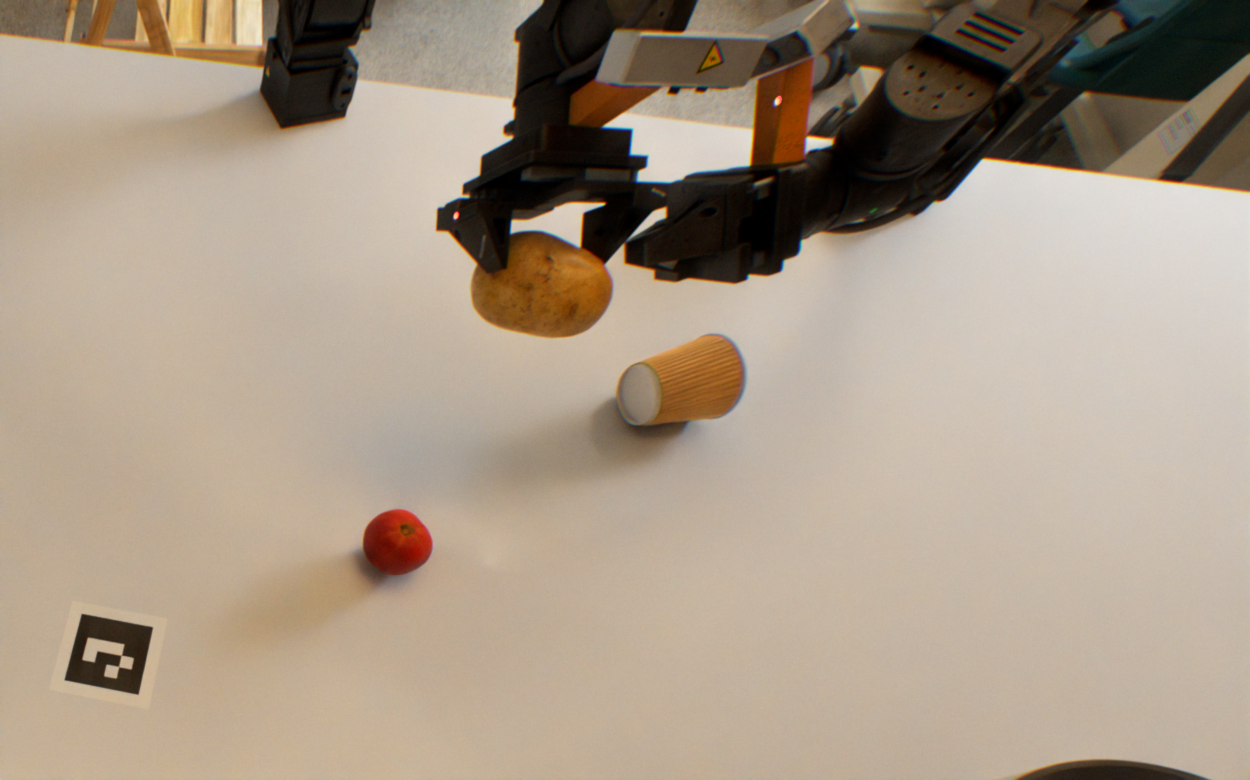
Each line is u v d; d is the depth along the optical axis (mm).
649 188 546
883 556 751
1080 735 676
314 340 870
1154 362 847
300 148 1005
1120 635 715
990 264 909
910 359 852
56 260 925
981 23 461
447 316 883
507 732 682
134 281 910
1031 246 921
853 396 831
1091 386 834
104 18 1762
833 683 698
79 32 2628
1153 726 679
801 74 512
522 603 733
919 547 755
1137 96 1759
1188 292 889
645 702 692
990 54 457
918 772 664
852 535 761
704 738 678
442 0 2686
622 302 890
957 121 466
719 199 524
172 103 1045
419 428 819
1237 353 851
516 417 824
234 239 937
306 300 895
